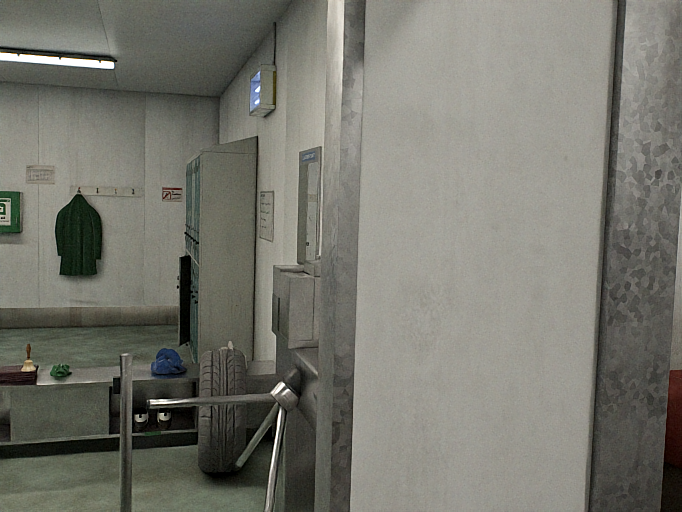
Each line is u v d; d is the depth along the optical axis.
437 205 1.203
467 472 1.263
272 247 4.702
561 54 1.251
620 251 1.294
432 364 1.225
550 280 1.282
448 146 1.200
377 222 1.173
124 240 7.922
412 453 1.228
